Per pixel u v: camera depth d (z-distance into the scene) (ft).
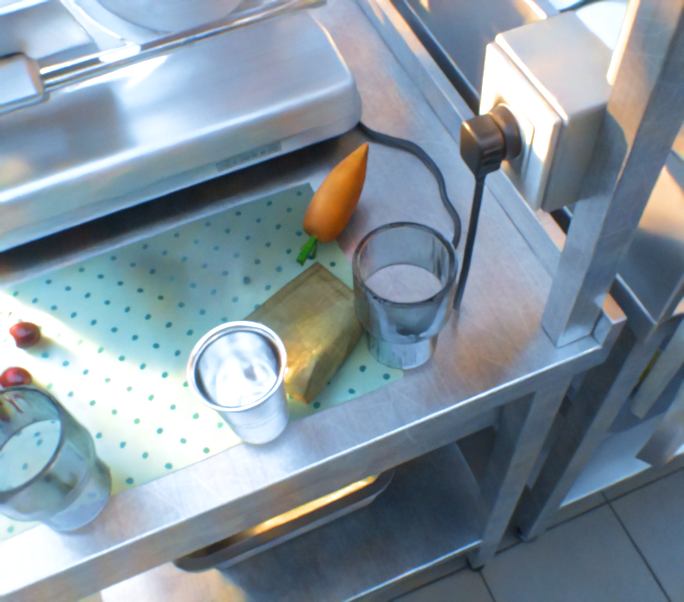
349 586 3.671
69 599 2.437
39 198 2.149
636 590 4.338
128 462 1.904
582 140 1.424
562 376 2.049
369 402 1.950
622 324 1.906
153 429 1.951
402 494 3.914
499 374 1.967
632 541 4.496
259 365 1.867
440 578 4.461
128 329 2.138
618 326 1.906
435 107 2.533
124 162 2.177
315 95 2.268
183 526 1.829
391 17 2.666
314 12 2.933
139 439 1.938
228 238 2.303
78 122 2.229
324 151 2.490
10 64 2.056
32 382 2.062
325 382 1.951
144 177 2.240
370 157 2.458
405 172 2.407
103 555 1.781
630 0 1.255
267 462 1.877
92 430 1.964
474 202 1.704
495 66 1.505
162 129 2.200
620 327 1.918
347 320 1.968
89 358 2.092
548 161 1.454
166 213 2.386
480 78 2.516
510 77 1.459
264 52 2.343
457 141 2.451
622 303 2.147
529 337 2.024
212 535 2.486
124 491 1.863
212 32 2.218
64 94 2.348
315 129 2.361
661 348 4.467
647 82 1.223
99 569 1.838
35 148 2.184
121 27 2.400
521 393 2.028
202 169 2.307
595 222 1.553
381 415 1.926
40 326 2.169
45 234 2.270
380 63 2.726
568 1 2.848
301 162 2.469
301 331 2.071
